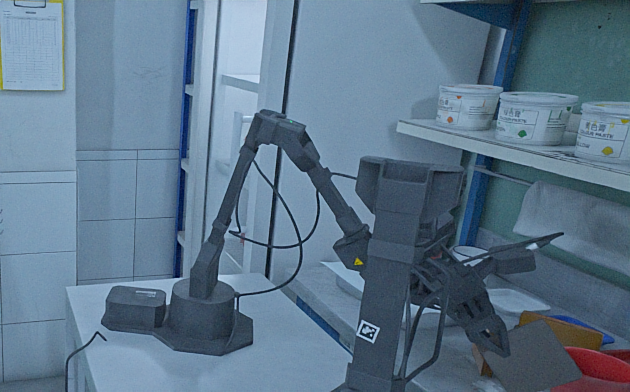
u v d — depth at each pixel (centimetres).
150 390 99.9
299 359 111.1
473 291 94.1
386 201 64.1
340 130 157.7
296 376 105.7
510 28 151.9
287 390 101.6
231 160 157.4
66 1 217.0
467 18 156.5
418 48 155.9
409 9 152.2
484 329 93.7
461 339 128.1
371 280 66.0
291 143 99.9
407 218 63.4
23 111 224.6
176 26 266.4
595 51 137.9
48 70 219.8
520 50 155.3
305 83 151.6
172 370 105.7
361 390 67.8
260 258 163.5
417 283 108.7
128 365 106.7
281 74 149.4
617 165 107.4
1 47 213.9
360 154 161.1
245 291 138.1
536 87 151.2
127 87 269.2
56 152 231.9
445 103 141.9
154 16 263.0
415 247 63.3
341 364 110.2
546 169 115.9
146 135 277.7
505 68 153.7
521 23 150.8
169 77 272.3
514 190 157.7
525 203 142.2
